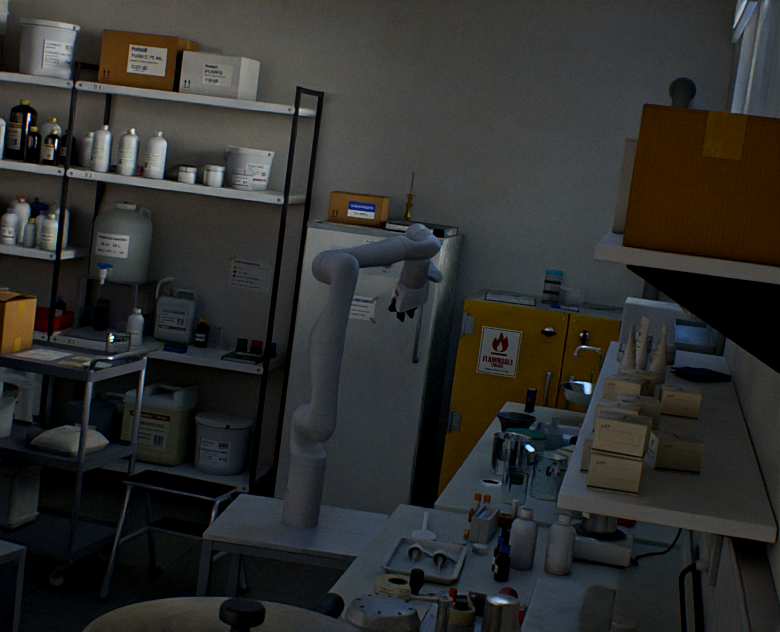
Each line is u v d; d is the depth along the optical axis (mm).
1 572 3022
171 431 6638
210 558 3534
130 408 6678
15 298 5441
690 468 2047
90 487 6699
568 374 5993
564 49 6477
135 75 6501
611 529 3349
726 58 6343
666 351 3175
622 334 4568
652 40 6398
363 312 6120
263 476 6758
